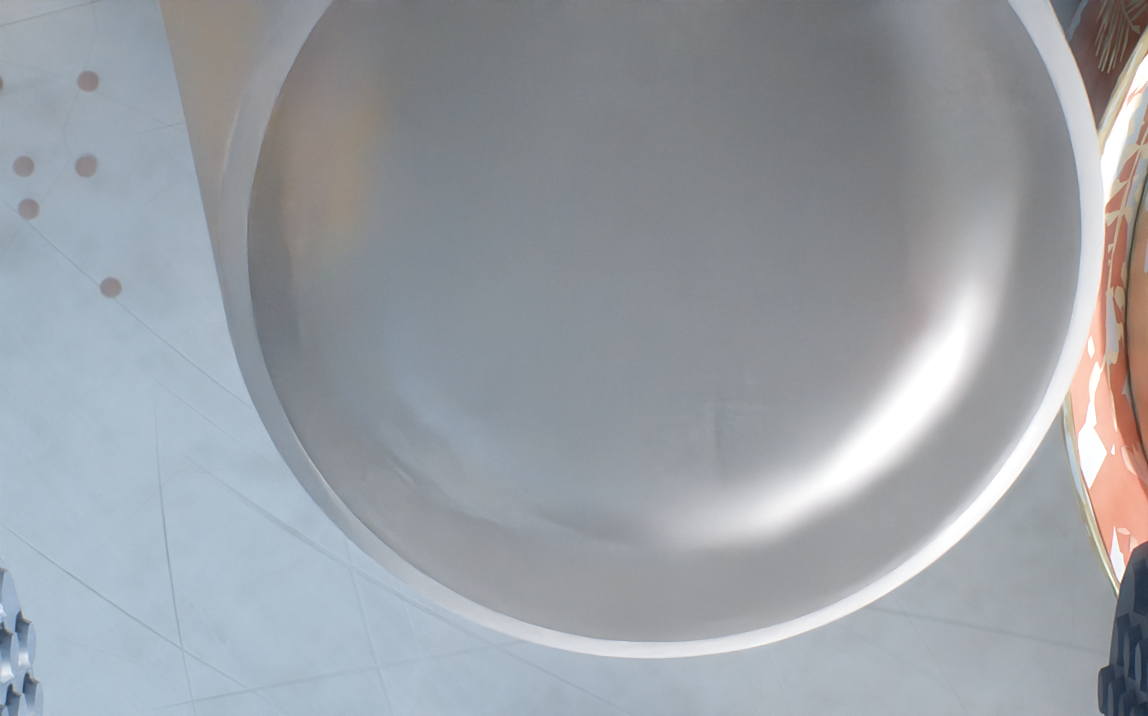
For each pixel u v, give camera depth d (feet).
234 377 1.211
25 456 1.216
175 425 1.215
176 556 1.231
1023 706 1.266
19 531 1.225
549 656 1.250
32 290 1.197
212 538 1.229
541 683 1.253
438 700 1.253
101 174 1.185
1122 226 0.955
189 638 1.241
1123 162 0.940
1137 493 0.981
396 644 1.246
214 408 1.214
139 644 1.241
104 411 1.212
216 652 1.243
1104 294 0.956
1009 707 1.266
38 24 1.167
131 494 1.222
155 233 1.193
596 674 1.253
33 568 1.229
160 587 1.234
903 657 1.258
